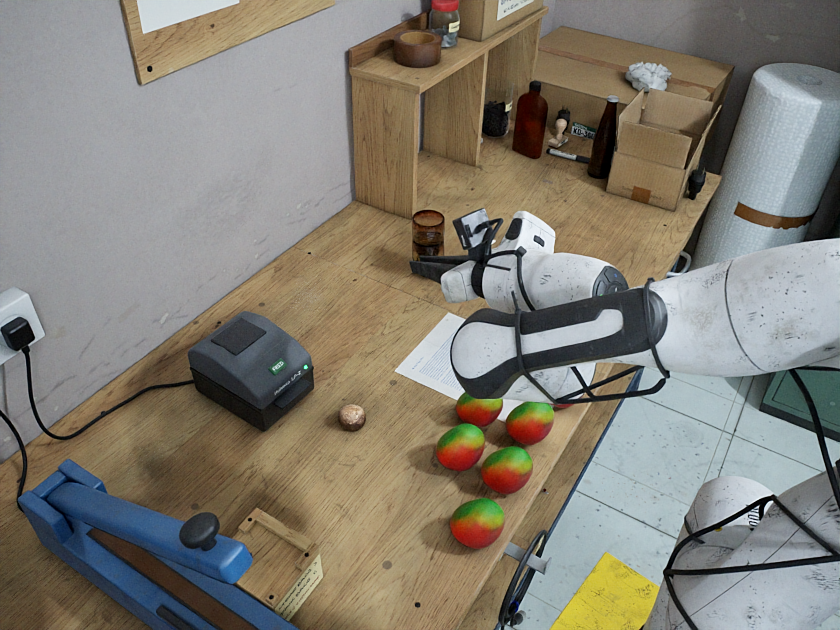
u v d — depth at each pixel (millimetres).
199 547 786
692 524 788
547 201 1875
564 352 695
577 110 2165
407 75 1593
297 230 1704
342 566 1058
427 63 1627
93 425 1253
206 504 1135
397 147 1683
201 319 1479
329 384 1345
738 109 2436
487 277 890
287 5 1383
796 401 2365
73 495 967
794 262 587
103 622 981
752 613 659
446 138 2008
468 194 1892
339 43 1584
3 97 979
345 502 1145
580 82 2183
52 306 1176
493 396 771
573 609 1080
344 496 1153
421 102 1997
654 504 2173
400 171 1719
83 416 1269
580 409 1311
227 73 1327
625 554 2039
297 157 1602
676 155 1759
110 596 998
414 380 1359
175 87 1234
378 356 1407
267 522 1011
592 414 2171
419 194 1886
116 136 1165
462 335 781
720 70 2295
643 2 2413
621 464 2288
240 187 1474
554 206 1857
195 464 1195
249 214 1530
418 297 1553
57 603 1000
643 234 1766
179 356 1393
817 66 2236
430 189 1908
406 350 1422
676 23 2393
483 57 1810
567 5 2557
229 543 776
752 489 794
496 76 2195
